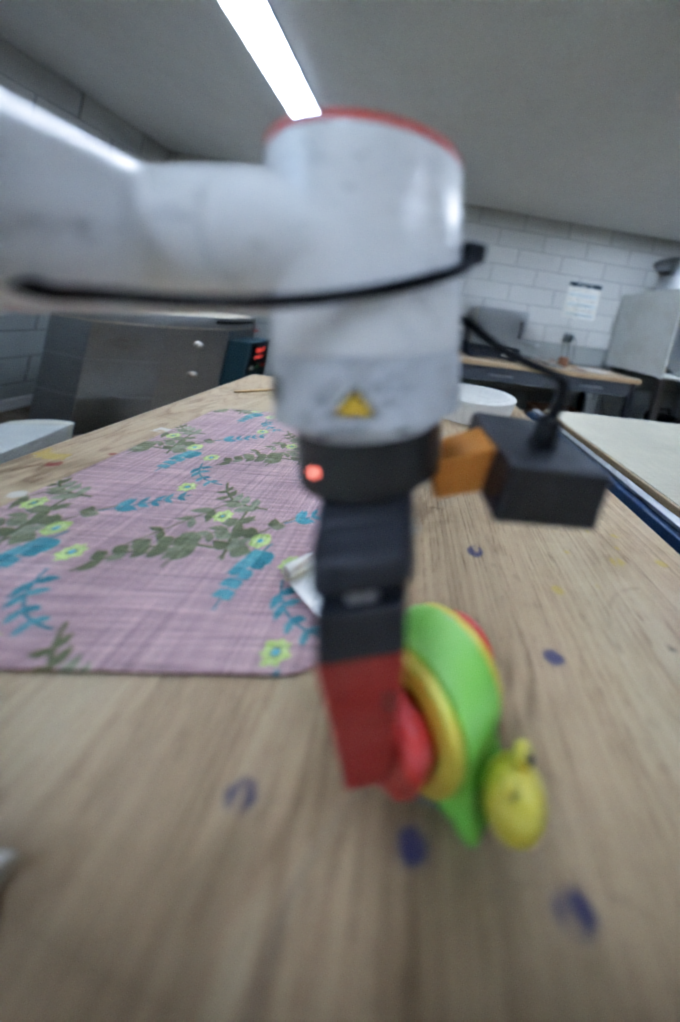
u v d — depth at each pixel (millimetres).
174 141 2271
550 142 1672
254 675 171
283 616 204
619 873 123
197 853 115
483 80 1312
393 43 1192
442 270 109
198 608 201
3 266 76
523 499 123
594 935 110
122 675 163
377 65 1310
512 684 184
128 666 167
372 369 104
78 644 173
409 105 1532
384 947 103
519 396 2817
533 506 124
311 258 102
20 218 73
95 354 1332
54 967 93
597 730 168
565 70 1207
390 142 101
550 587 258
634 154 1676
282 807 128
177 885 109
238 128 1968
